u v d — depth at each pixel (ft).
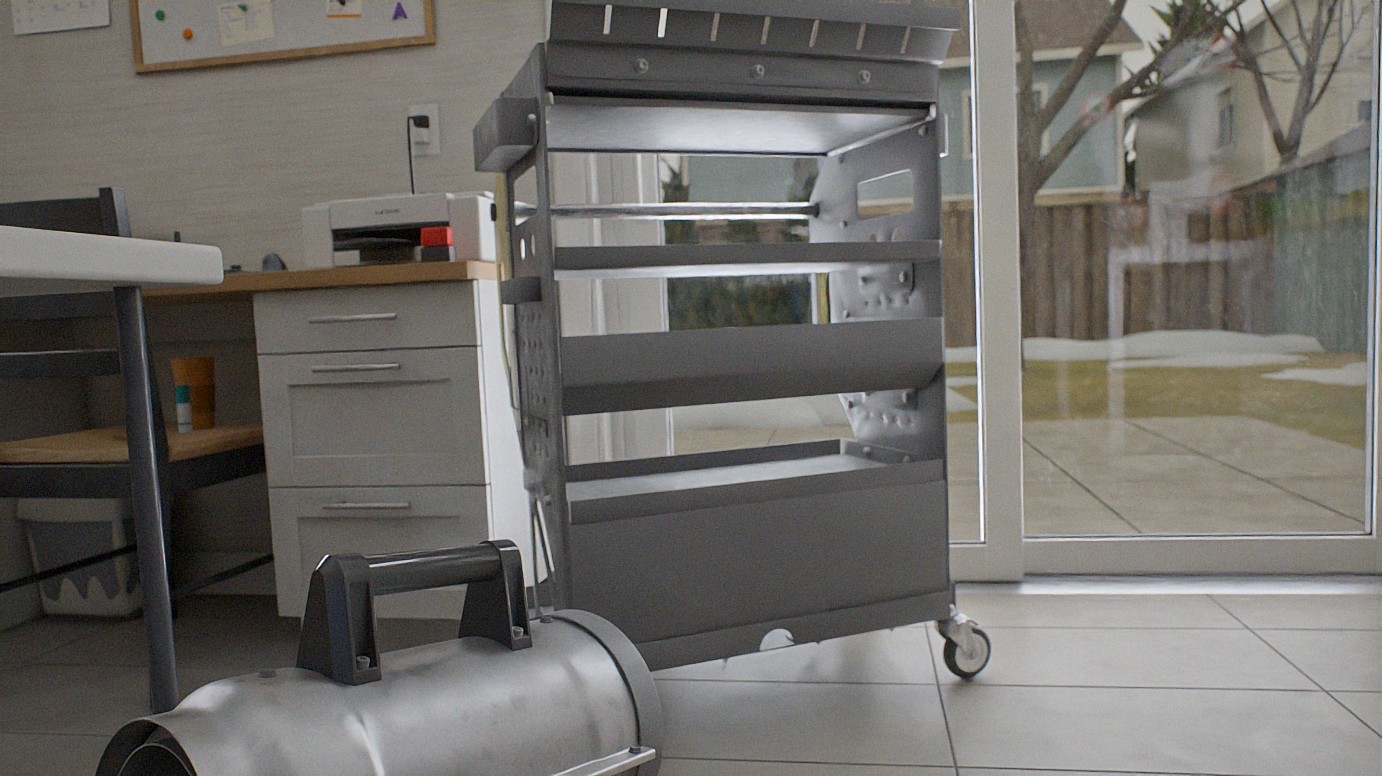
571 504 4.567
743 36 4.593
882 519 5.177
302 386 6.010
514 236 5.274
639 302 7.475
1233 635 5.968
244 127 7.629
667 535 4.747
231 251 7.742
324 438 6.015
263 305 5.974
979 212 7.028
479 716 2.779
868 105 5.144
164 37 7.653
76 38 7.810
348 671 2.622
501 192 5.491
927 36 4.913
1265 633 5.976
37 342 7.614
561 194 7.189
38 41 7.870
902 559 5.237
